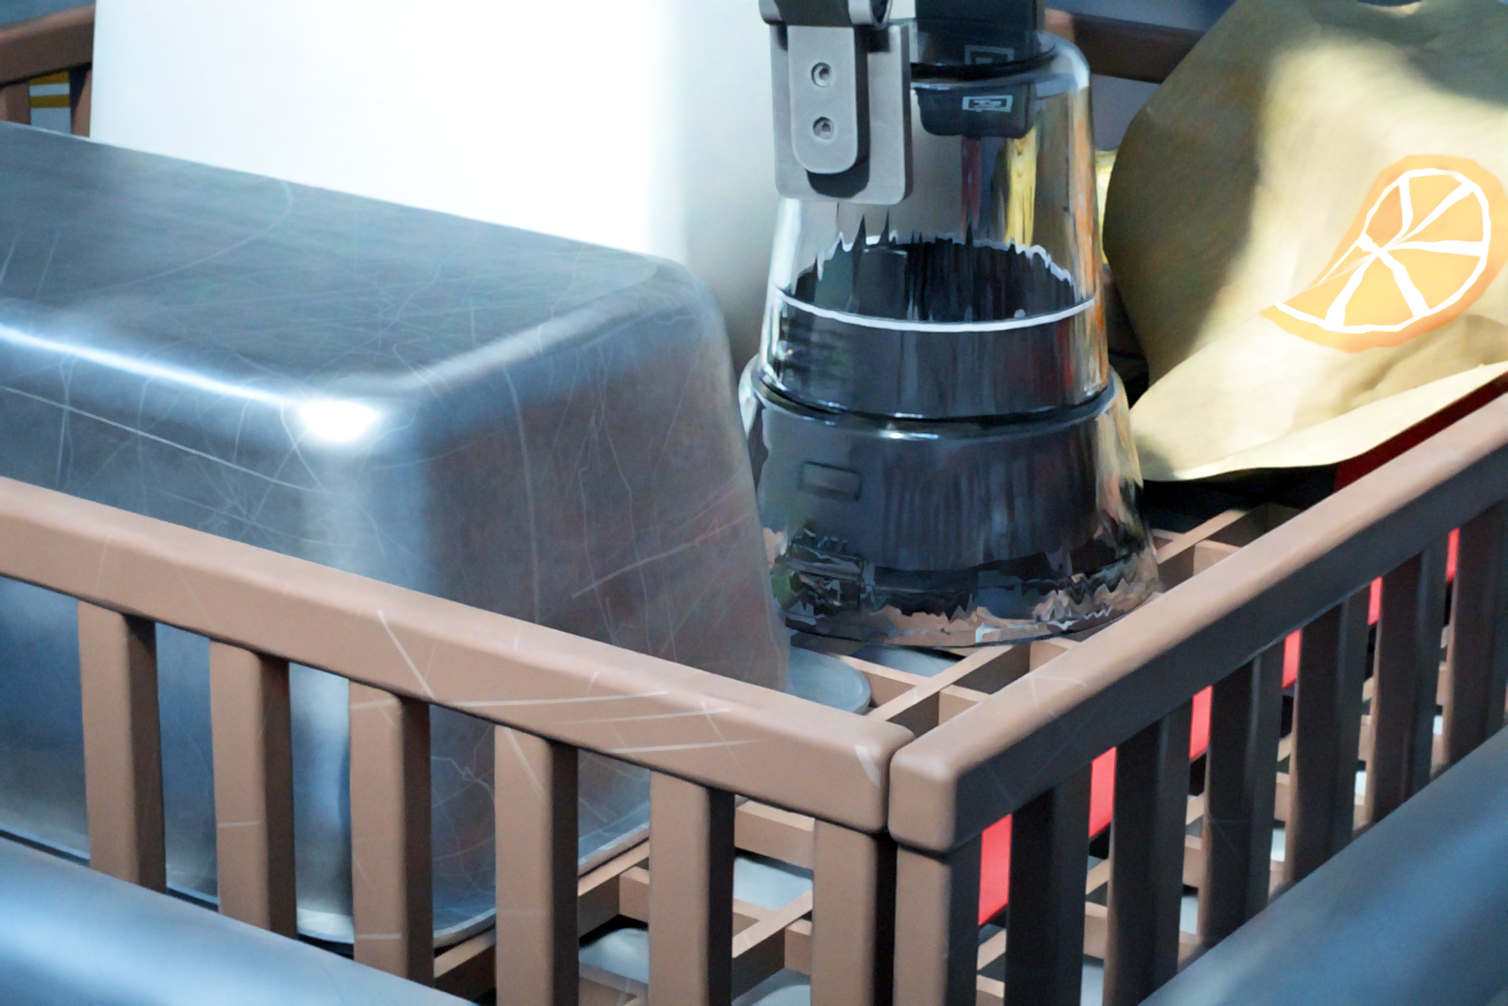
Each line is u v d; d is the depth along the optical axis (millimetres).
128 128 987
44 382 722
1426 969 580
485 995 699
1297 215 1020
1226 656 628
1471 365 968
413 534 691
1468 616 734
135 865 671
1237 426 958
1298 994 558
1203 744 762
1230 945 575
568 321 732
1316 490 960
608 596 738
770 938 697
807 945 699
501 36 916
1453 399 895
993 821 570
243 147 968
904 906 569
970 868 569
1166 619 615
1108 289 1091
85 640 660
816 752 568
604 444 732
